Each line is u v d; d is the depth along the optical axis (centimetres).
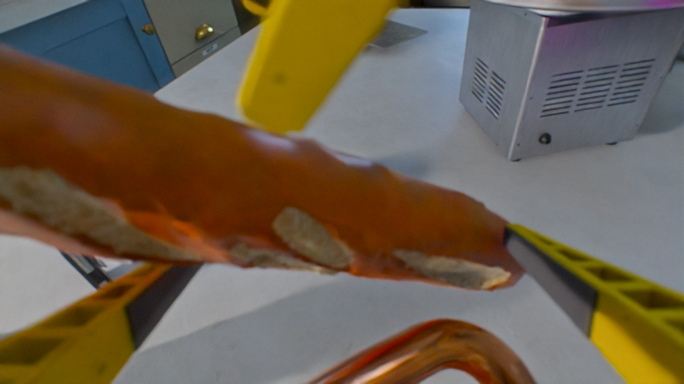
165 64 119.0
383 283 36.2
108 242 7.2
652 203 39.5
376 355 10.3
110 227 6.8
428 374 10.6
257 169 6.9
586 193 41.8
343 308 34.6
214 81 78.9
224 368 31.6
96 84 6.0
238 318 35.2
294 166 7.6
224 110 68.0
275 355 32.0
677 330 5.8
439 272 11.6
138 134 6.0
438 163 49.0
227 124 7.0
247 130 7.2
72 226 6.5
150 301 8.1
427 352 10.6
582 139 45.2
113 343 7.0
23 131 5.1
